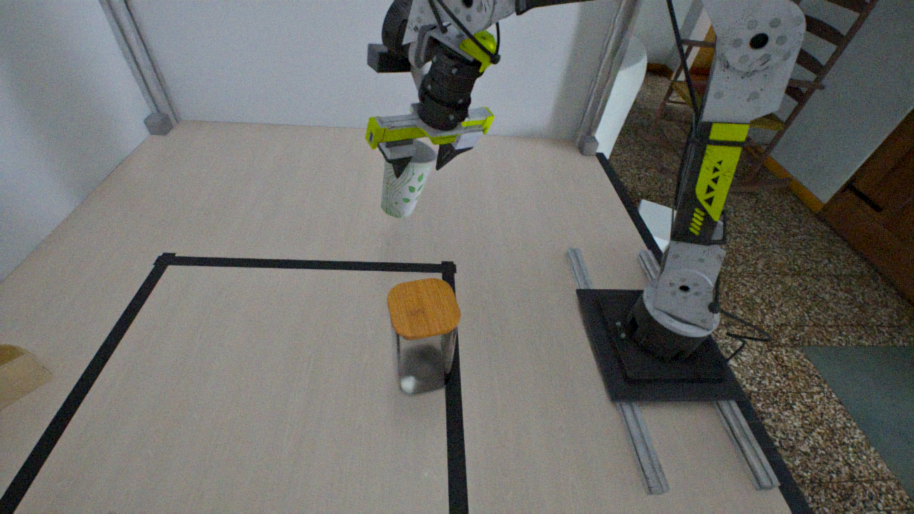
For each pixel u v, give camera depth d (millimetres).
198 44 832
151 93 871
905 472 1266
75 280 590
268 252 663
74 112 693
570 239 748
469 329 585
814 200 2313
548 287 657
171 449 438
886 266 1941
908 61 1861
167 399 477
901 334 1691
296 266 645
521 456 464
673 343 497
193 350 526
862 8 1728
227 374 506
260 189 782
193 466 428
